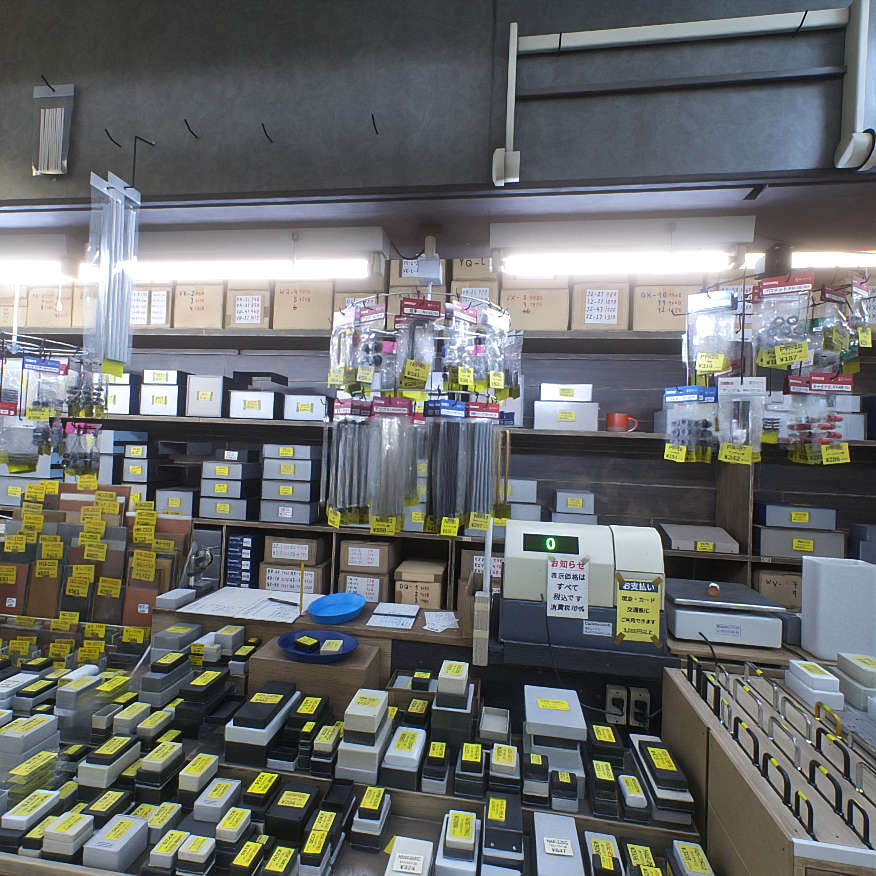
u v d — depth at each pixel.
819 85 0.748
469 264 2.066
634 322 1.969
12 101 0.957
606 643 1.188
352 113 0.855
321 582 2.125
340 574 2.116
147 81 0.916
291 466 2.172
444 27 0.836
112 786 0.963
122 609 1.532
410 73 0.842
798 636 1.269
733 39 0.768
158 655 1.299
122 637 1.459
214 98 0.895
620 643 1.183
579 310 1.998
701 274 1.934
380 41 0.852
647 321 1.961
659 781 0.919
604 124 0.792
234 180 0.884
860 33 0.709
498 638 1.227
